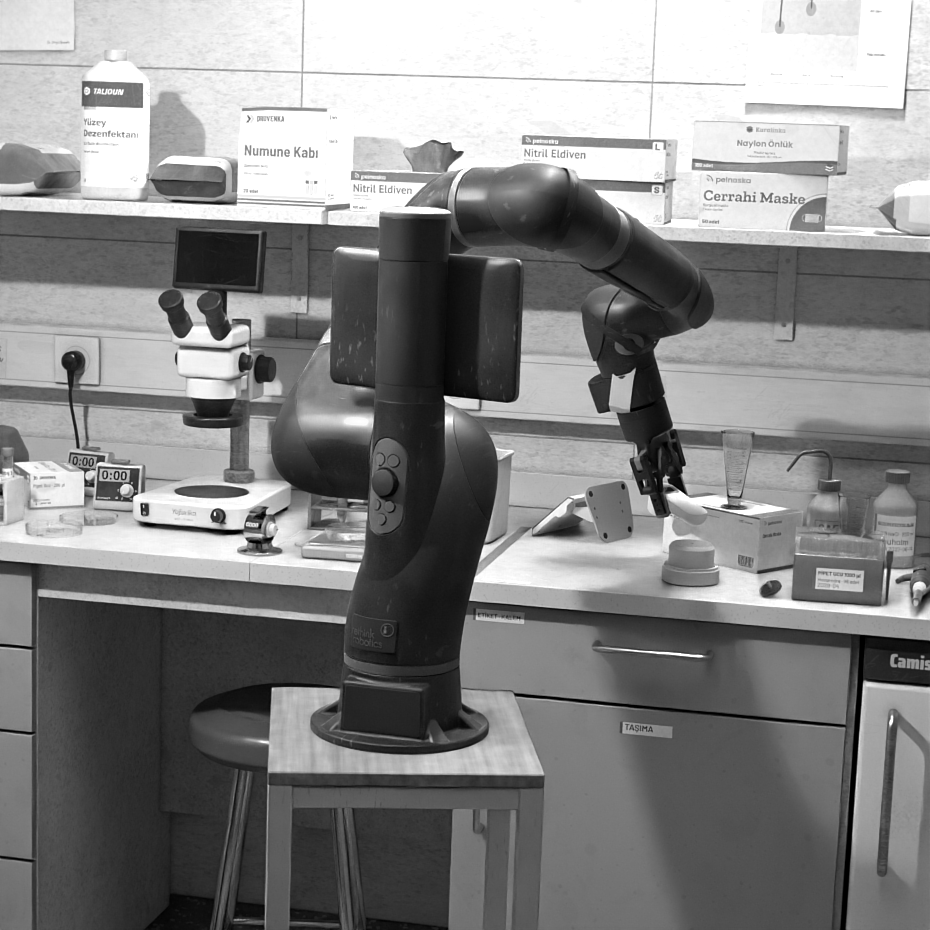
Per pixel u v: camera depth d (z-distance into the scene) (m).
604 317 2.998
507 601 2.948
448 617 2.372
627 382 3.023
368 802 2.278
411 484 2.347
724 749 2.929
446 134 3.490
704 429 3.418
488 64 3.455
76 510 3.378
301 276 3.581
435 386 2.349
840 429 3.367
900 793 2.875
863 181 3.345
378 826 3.652
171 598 3.108
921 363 3.369
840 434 3.368
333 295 2.438
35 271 3.700
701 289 2.906
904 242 3.074
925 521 3.390
